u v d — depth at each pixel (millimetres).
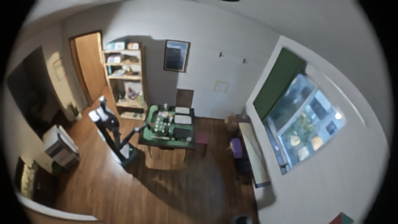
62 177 1208
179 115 2139
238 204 1885
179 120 2051
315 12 179
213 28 1662
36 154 700
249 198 1990
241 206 1858
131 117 2703
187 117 2137
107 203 1370
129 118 2705
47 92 1486
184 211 1674
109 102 2966
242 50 1947
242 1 614
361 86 267
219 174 2300
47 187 666
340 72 632
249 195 2038
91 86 2542
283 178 1436
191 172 2229
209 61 2120
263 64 2138
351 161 426
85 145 1938
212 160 2500
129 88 2334
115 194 1547
